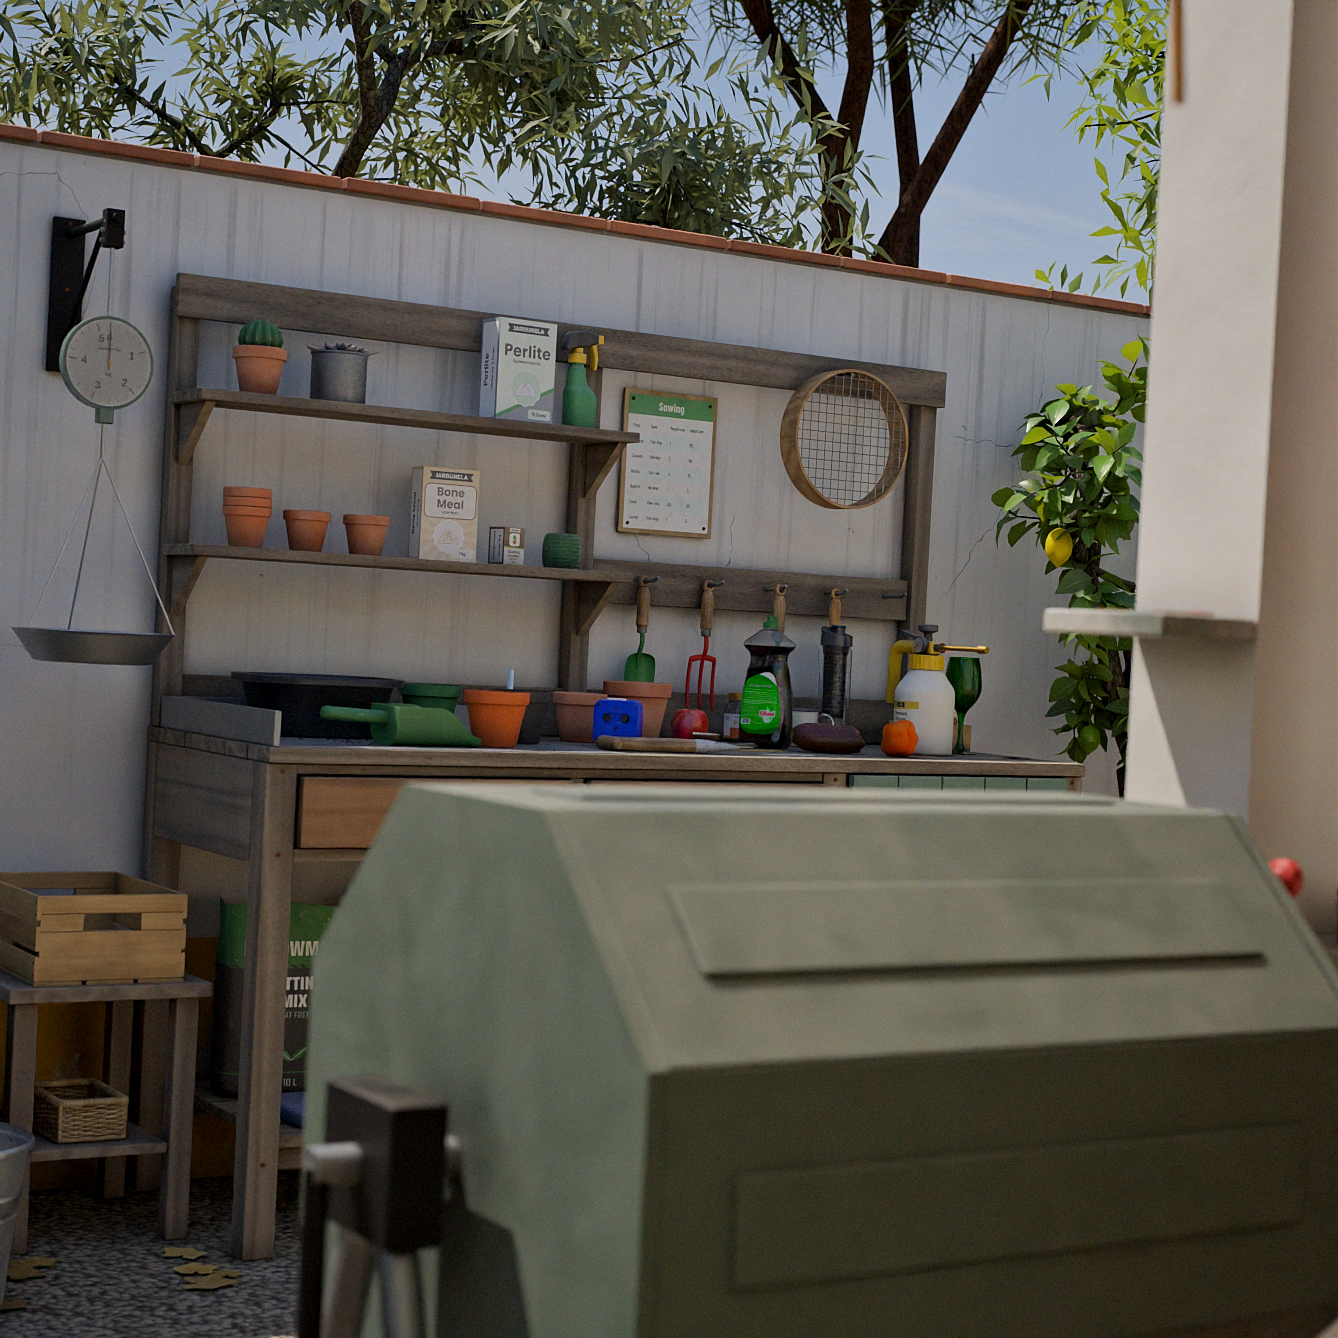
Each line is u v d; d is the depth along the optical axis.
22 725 4.371
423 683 4.657
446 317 4.713
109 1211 4.294
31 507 4.364
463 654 4.842
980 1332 1.476
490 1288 1.487
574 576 4.727
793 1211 1.392
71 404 4.395
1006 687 5.597
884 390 5.221
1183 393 2.135
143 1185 4.455
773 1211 1.385
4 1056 4.378
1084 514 5.117
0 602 4.341
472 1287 1.507
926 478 5.382
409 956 1.598
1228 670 2.076
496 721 4.306
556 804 1.494
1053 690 5.279
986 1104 1.471
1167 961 1.606
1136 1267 1.543
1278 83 2.052
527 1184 1.452
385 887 1.633
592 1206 1.386
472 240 4.815
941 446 5.467
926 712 4.925
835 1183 1.408
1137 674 2.171
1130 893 1.635
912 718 4.932
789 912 1.476
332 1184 1.489
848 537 5.339
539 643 4.934
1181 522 2.131
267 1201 4.027
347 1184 1.508
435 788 1.581
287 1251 4.087
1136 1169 1.534
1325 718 2.098
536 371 4.716
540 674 4.938
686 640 5.123
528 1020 1.458
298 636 4.651
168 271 4.483
